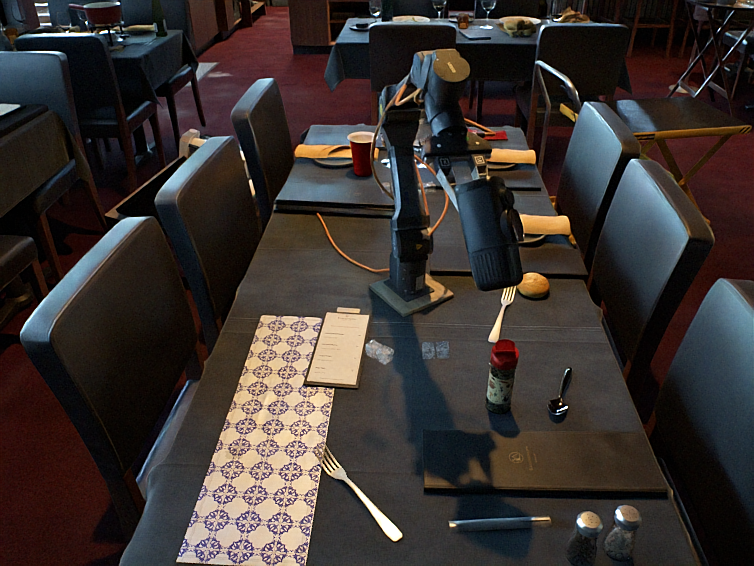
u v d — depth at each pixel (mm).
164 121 4763
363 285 1442
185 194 1476
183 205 1460
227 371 1193
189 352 1498
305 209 1756
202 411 1103
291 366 1203
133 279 1254
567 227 1588
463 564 852
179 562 856
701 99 5163
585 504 932
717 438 1065
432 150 949
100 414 1119
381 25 3154
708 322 1146
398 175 1328
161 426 2089
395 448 1029
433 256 1526
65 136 2667
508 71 3652
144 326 1277
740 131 2719
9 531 1745
